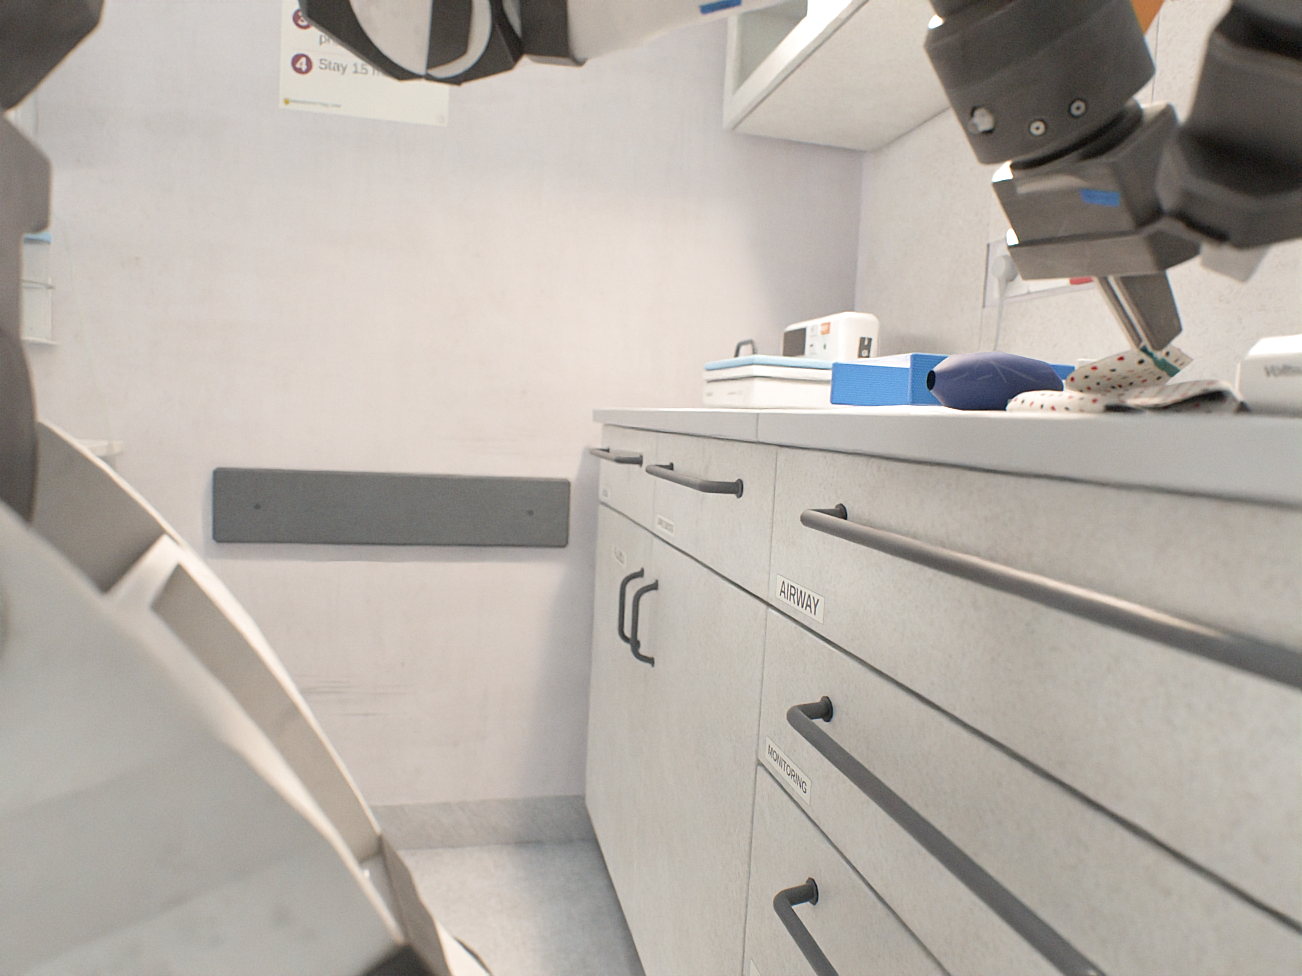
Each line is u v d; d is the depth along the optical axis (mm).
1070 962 342
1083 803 393
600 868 1658
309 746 357
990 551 465
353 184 1546
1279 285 856
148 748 226
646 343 1700
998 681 454
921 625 530
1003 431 425
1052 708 413
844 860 625
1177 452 322
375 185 1555
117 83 1441
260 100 1496
